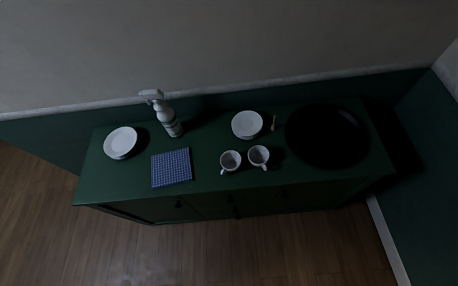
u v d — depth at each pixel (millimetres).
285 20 706
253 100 1048
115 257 1553
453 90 840
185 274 1453
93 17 656
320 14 697
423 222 1067
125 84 901
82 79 862
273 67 876
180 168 948
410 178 1120
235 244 1512
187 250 1525
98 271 1519
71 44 728
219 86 947
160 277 1460
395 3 683
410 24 750
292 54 826
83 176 993
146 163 992
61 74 833
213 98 1015
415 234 1129
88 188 960
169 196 914
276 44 783
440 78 890
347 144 929
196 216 1387
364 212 1525
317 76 930
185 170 941
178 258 1506
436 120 934
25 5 614
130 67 827
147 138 1061
